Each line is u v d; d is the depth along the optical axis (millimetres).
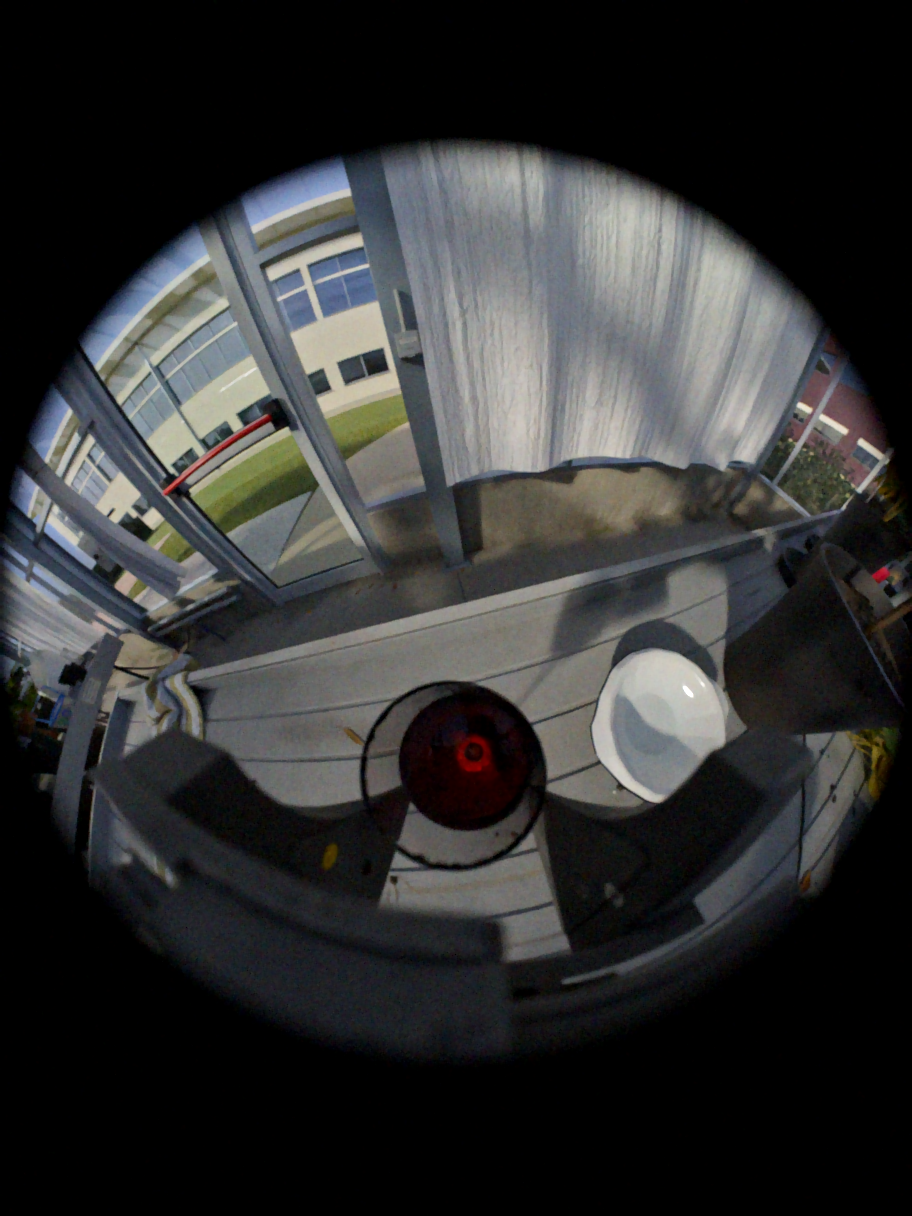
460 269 294
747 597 250
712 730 150
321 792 205
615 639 264
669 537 1314
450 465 825
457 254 256
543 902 123
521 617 289
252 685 295
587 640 270
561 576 1248
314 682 288
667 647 243
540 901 122
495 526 1317
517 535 1409
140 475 460
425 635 274
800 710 87
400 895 138
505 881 140
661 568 267
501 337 464
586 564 1273
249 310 266
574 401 672
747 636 177
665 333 361
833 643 58
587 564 1272
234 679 277
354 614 1301
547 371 523
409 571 1428
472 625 278
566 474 1087
